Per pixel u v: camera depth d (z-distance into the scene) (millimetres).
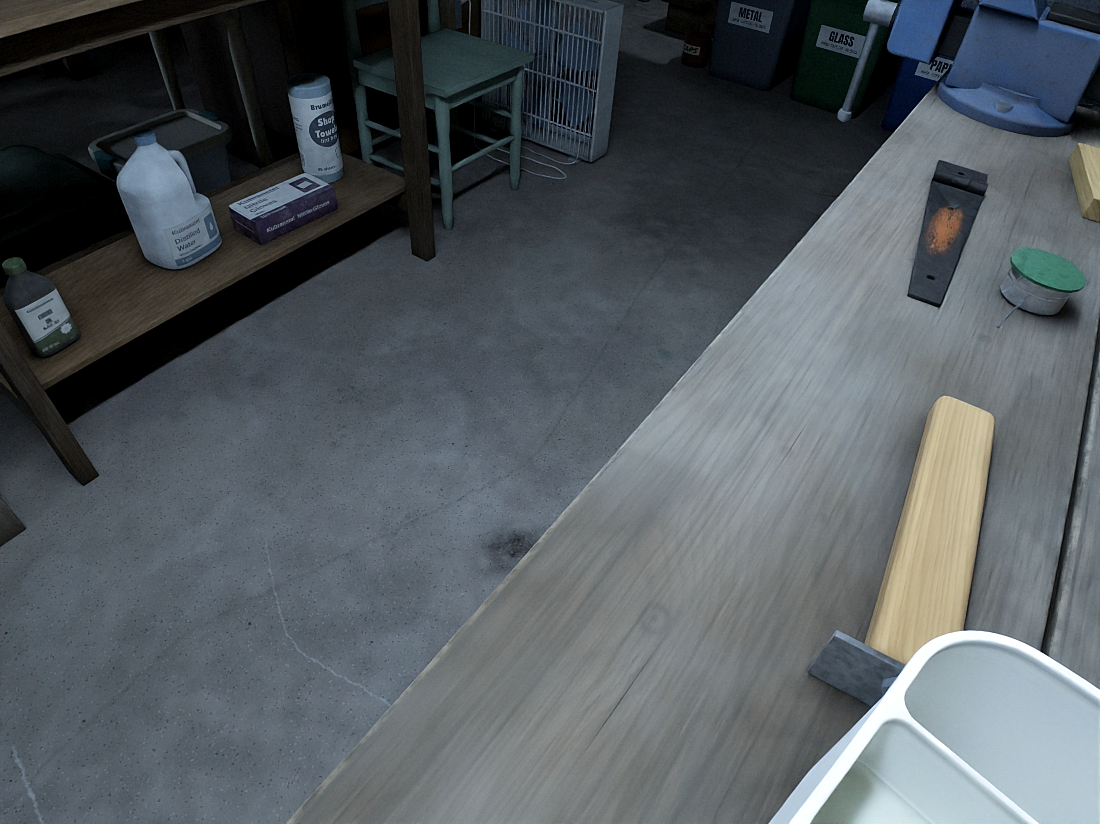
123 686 1112
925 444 337
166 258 1537
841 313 439
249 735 1073
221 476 1431
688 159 2582
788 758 246
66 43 1011
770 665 271
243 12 1947
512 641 273
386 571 1297
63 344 1354
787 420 368
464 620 1236
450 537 1358
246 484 1420
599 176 2444
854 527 321
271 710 1103
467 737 246
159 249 1522
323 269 1964
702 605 289
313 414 1568
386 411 1587
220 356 1688
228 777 1027
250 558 1299
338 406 1590
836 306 444
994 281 477
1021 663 181
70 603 1208
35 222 1684
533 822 228
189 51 2222
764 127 2841
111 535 1314
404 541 1346
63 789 994
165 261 1544
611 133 2706
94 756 1031
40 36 977
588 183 2403
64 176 1708
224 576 1269
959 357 414
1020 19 645
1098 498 340
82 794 991
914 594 265
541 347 1773
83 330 1404
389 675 1157
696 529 316
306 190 1718
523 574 295
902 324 435
